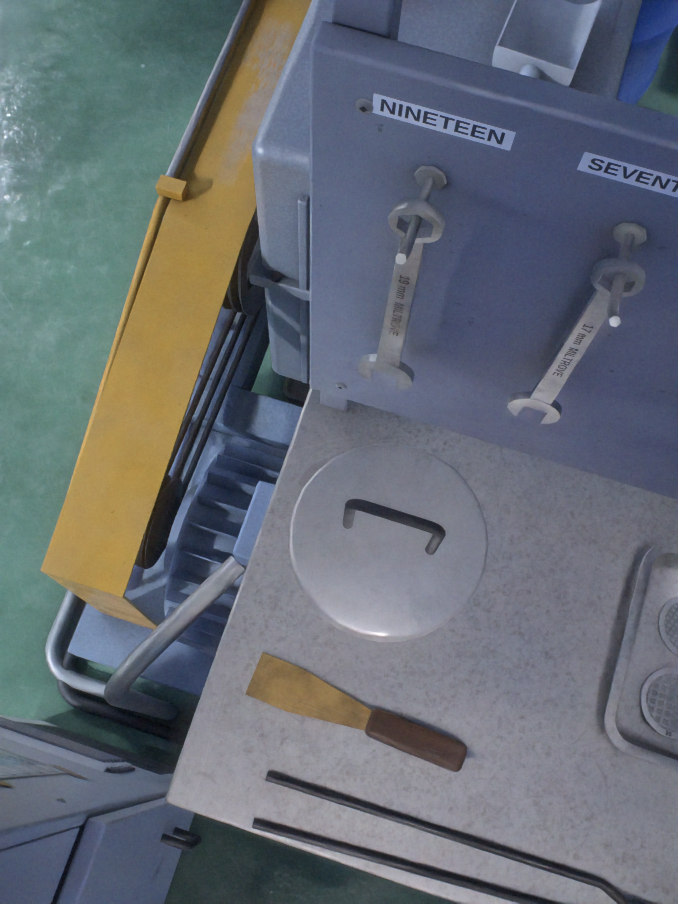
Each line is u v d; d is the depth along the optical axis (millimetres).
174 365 1242
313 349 743
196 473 1654
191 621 1128
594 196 463
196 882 1584
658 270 503
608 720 787
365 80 437
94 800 769
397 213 477
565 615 845
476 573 825
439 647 833
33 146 2059
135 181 2035
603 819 789
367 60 426
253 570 852
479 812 789
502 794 794
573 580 855
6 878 537
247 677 821
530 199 481
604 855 780
